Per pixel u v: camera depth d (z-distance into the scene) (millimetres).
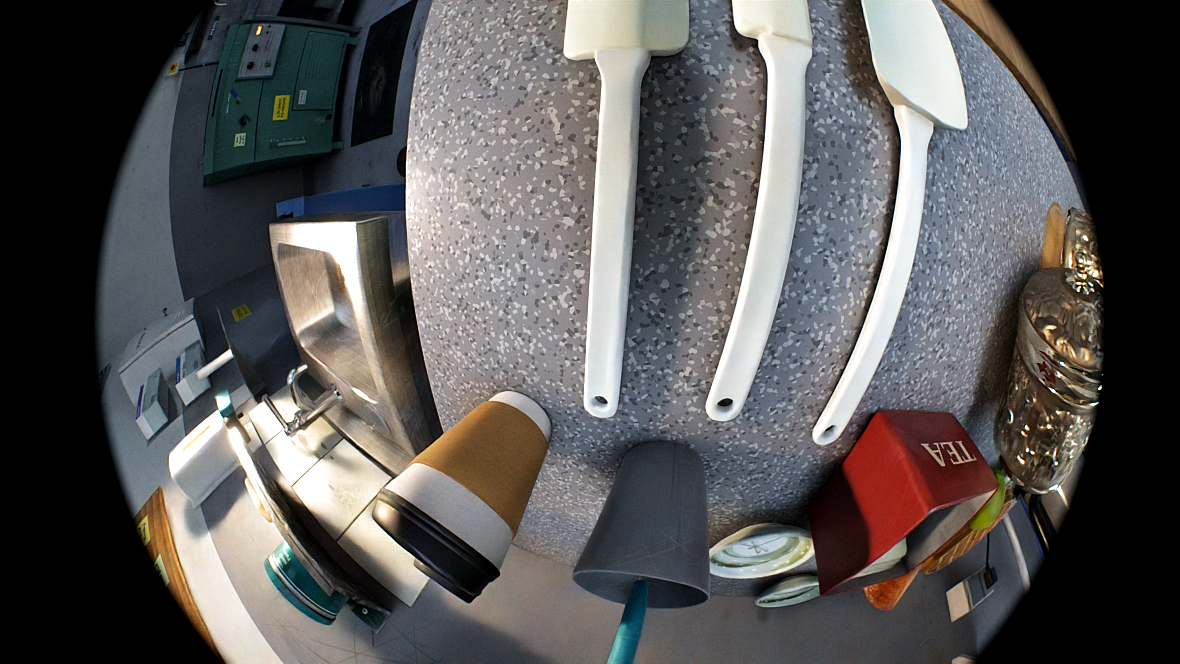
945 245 66
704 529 107
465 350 167
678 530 99
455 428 129
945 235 64
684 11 64
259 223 997
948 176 53
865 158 71
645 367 137
